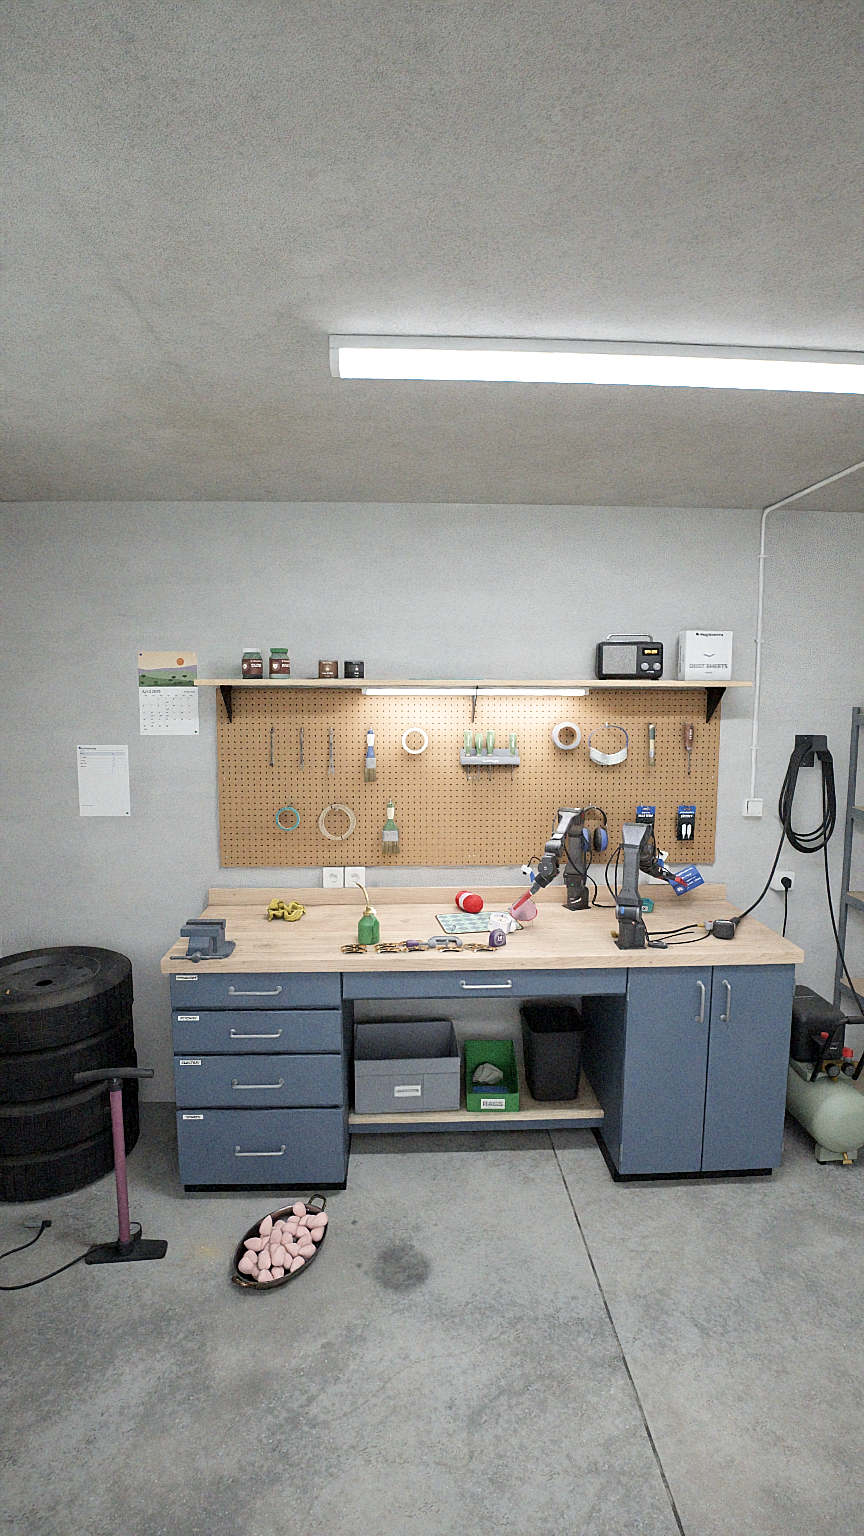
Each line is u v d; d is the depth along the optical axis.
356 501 2.868
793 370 1.549
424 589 2.925
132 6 0.748
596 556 2.940
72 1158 2.485
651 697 2.982
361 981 2.413
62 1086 2.455
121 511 2.847
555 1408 1.740
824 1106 2.609
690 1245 2.278
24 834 2.958
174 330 1.479
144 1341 1.920
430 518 2.898
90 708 2.919
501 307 1.393
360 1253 2.253
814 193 1.045
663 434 2.091
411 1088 2.711
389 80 0.854
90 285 1.303
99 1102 2.535
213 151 0.972
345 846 2.993
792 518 2.956
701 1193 2.523
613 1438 1.663
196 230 1.148
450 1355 1.891
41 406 1.871
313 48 0.807
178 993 2.392
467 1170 2.659
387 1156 2.741
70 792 2.949
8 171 0.999
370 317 1.433
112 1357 1.868
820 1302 2.043
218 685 2.913
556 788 3.004
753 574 2.973
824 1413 1.708
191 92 0.868
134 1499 1.517
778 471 2.428
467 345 1.515
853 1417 1.695
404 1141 2.835
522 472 2.476
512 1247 2.279
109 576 2.870
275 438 2.139
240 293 1.340
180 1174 2.456
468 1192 2.539
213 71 0.837
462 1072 3.018
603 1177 2.616
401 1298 2.079
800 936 3.139
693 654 2.836
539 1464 1.604
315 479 2.564
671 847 3.050
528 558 2.930
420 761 2.970
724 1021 2.480
